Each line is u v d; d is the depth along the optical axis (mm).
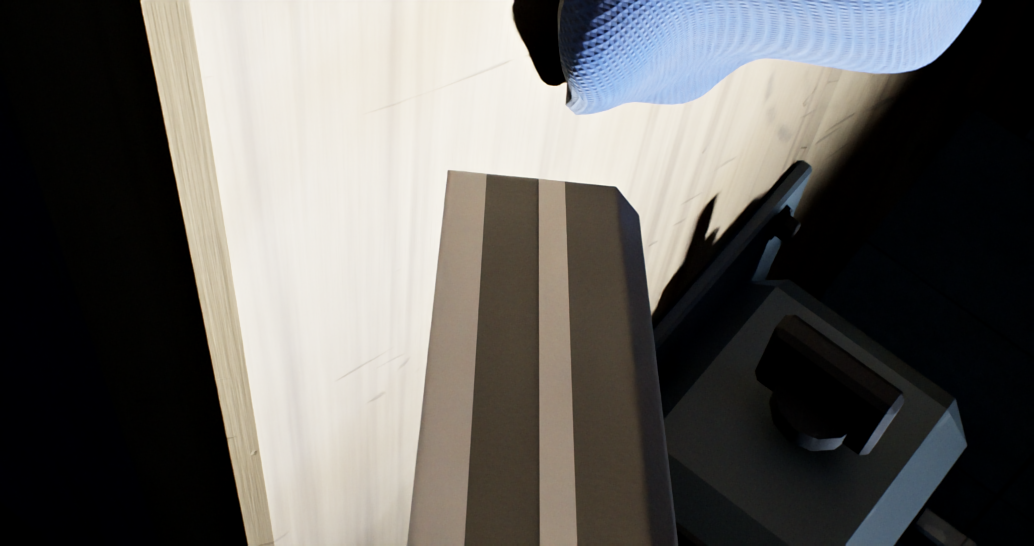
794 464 455
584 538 92
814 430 438
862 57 234
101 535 480
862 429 432
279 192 195
